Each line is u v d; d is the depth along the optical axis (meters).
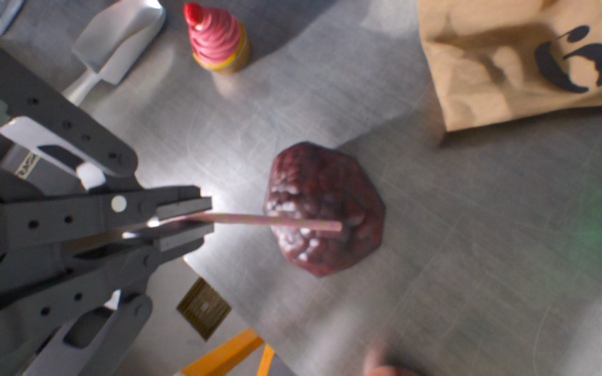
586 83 0.236
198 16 0.316
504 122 0.293
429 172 0.305
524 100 0.247
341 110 0.337
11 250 0.083
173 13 0.418
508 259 0.278
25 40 0.493
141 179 0.397
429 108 0.313
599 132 0.272
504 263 0.278
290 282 0.328
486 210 0.287
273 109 0.359
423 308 0.291
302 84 0.354
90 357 0.107
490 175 0.290
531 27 0.289
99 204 0.105
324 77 0.347
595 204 0.266
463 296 0.283
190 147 0.383
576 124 0.277
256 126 0.362
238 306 0.340
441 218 0.297
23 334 0.085
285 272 0.331
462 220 0.292
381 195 0.314
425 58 0.320
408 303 0.295
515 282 0.274
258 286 0.337
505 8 0.295
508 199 0.284
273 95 0.362
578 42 0.255
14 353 0.089
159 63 0.414
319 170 0.263
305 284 0.323
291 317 0.323
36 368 0.110
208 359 0.629
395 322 0.296
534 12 0.294
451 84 0.275
